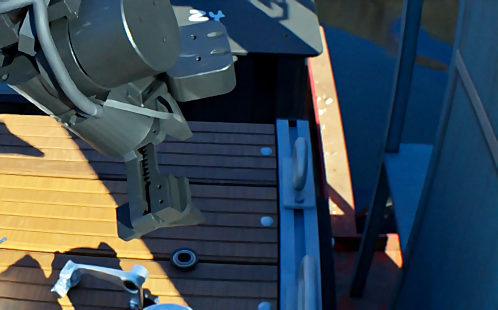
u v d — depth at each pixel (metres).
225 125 1.070
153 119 0.525
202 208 0.930
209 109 1.777
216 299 0.800
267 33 1.686
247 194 0.939
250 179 0.963
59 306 0.826
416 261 0.911
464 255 0.698
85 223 0.937
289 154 0.992
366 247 1.391
